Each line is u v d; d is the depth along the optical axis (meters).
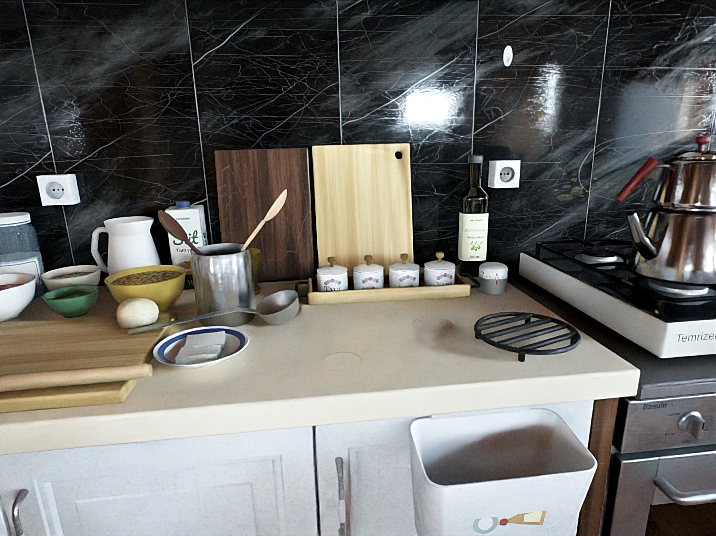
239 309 0.843
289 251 1.127
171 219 0.871
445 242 1.228
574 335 0.745
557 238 1.264
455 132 1.154
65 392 0.609
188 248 1.069
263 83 1.070
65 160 1.063
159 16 1.009
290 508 0.688
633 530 0.776
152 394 0.637
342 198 1.125
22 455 0.614
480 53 1.111
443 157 1.167
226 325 0.855
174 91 1.052
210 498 0.667
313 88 1.086
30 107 1.025
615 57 1.153
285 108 1.091
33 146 1.047
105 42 1.010
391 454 0.695
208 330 0.803
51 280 1.001
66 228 1.103
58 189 1.057
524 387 0.653
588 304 0.921
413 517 0.721
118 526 0.661
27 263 1.028
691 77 1.190
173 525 0.672
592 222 1.264
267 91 1.076
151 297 0.902
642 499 0.760
